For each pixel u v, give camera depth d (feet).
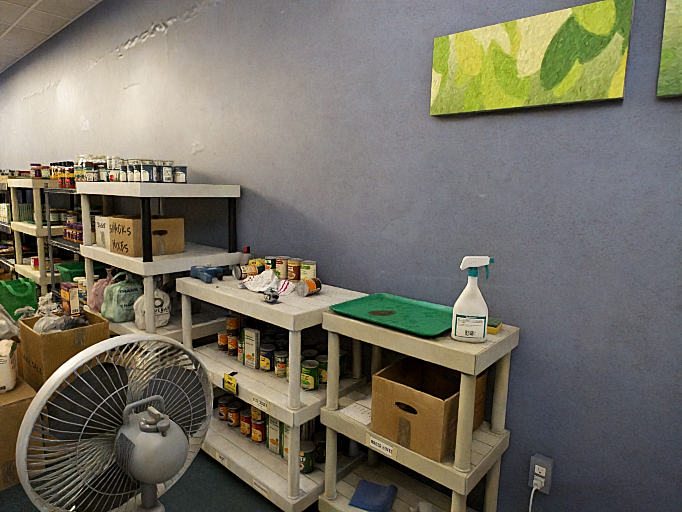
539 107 4.634
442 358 4.300
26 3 11.874
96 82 12.349
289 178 7.344
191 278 7.138
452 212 5.424
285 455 6.512
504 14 4.777
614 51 4.043
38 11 12.463
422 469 4.586
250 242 8.231
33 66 16.142
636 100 4.059
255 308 5.721
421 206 5.709
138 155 11.000
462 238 5.368
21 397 6.455
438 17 5.296
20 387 6.770
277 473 6.194
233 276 7.383
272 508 6.122
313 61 6.730
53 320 7.388
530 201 4.790
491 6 4.862
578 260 4.525
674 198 3.940
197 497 6.297
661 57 3.814
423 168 5.636
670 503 4.173
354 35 6.163
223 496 6.334
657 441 4.201
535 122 4.675
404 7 5.591
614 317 4.353
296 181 7.238
